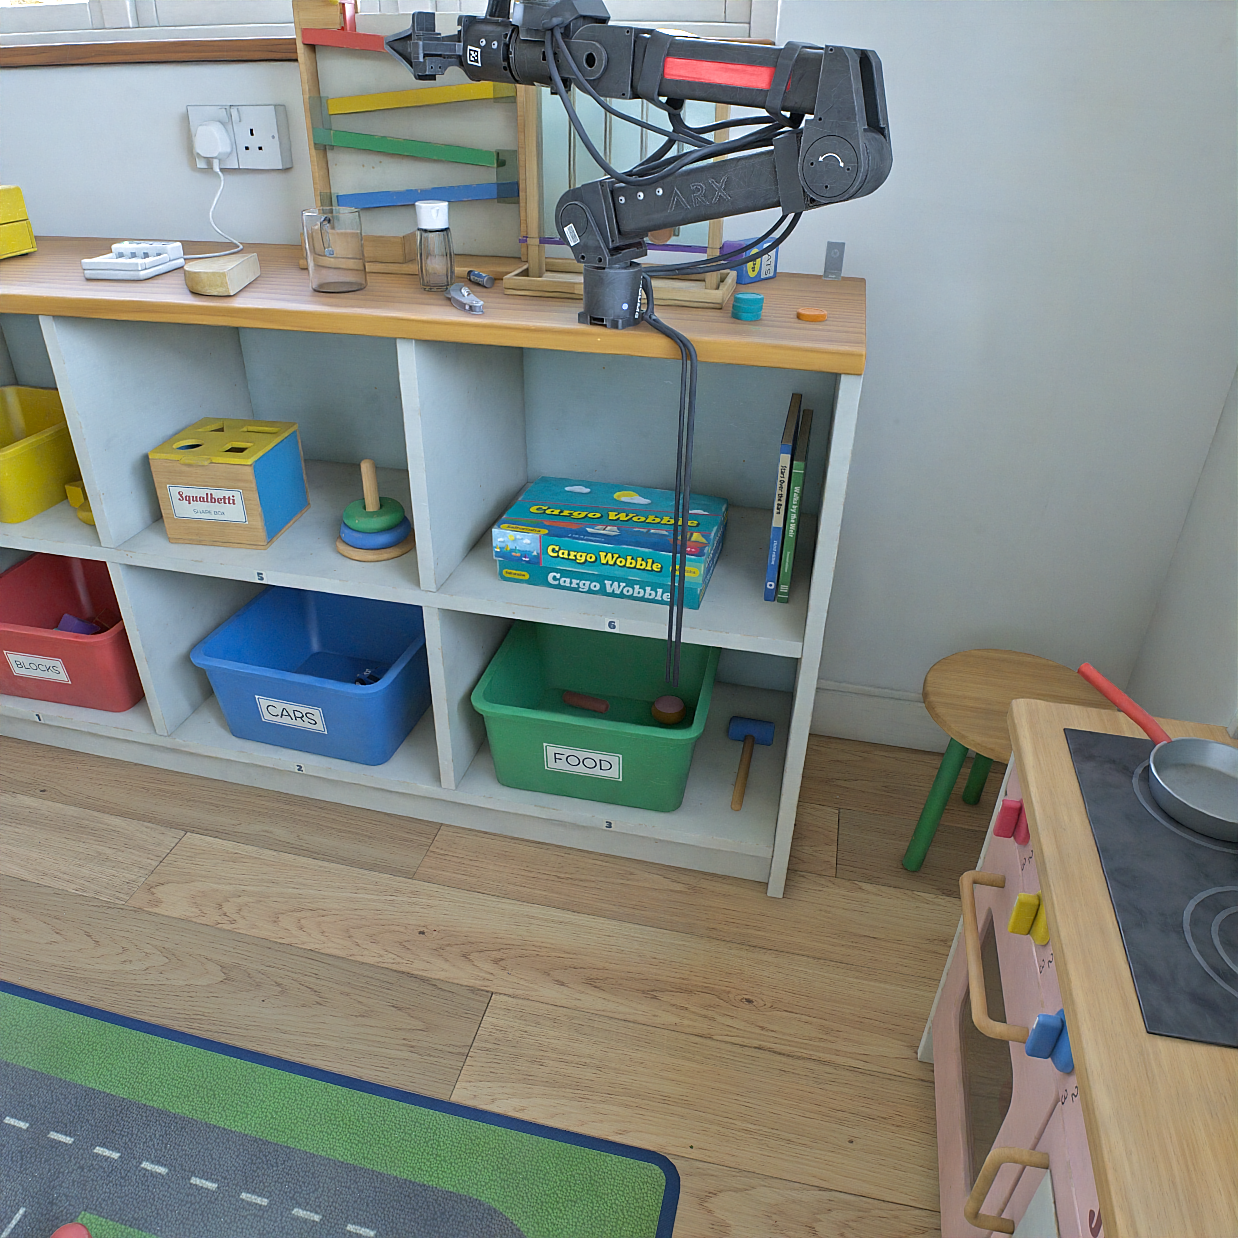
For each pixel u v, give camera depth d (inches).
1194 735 30.92
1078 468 51.37
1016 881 30.59
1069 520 52.94
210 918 48.91
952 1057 35.80
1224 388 47.51
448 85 43.78
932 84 43.89
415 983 45.76
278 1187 36.74
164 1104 39.60
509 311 39.75
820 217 48.06
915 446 52.91
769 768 55.01
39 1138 37.96
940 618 57.88
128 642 56.86
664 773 49.57
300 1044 42.62
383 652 63.43
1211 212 43.73
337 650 64.42
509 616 45.82
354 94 46.04
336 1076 41.20
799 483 42.60
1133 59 41.44
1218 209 43.60
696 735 47.68
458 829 55.19
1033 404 50.24
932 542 55.53
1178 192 43.66
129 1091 40.04
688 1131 39.48
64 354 44.42
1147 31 40.76
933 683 49.91
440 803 54.78
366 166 47.73
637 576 44.94
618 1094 40.92
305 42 44.14
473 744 54.93
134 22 59.05
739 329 37.75
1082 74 42.22
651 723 58.26
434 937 48.28
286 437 50.95
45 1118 38.74
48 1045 41.78
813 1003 45.20
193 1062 41.41
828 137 29.40
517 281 42.30
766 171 31.51
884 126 30.88
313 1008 44.33
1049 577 54.91
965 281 47.97
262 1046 42.46
